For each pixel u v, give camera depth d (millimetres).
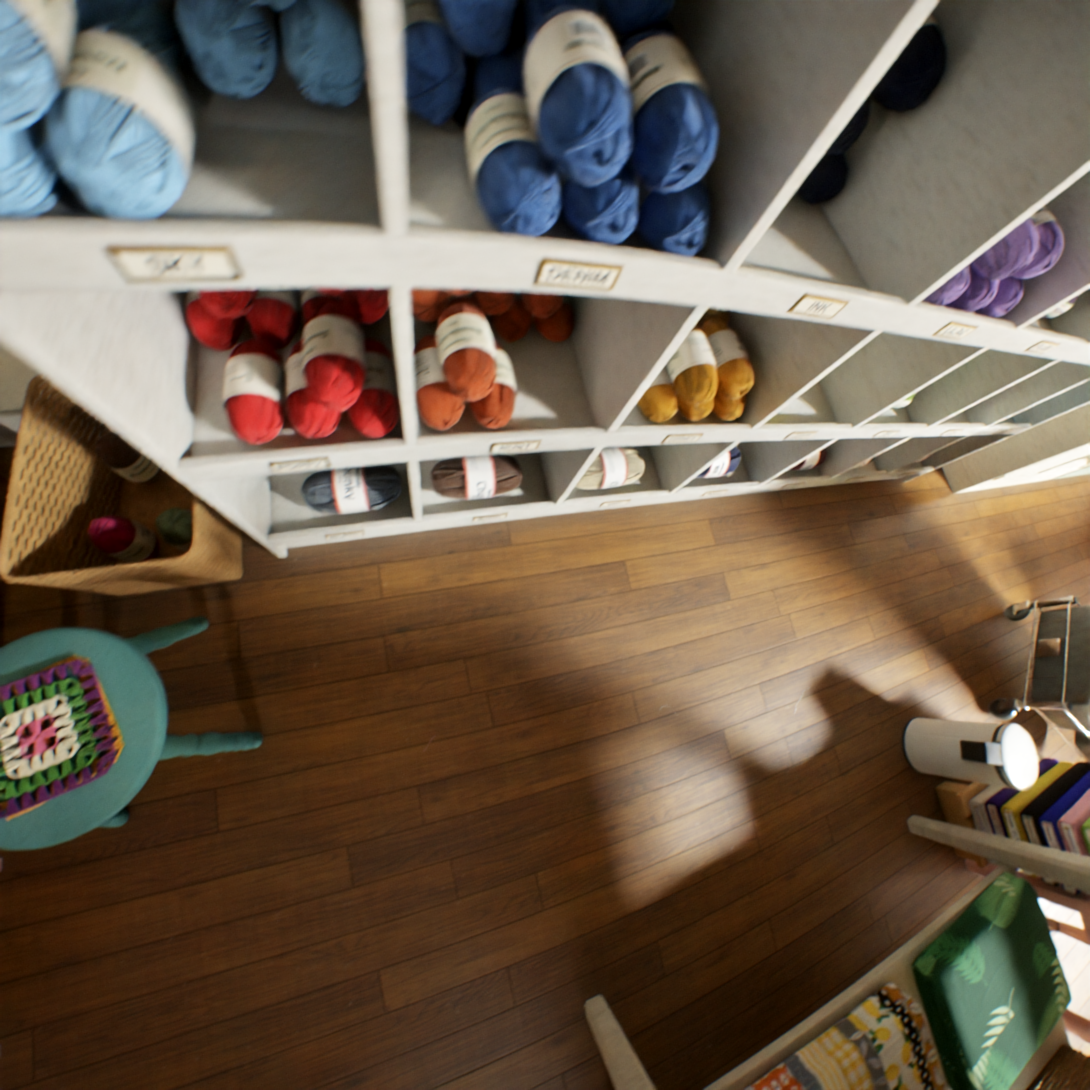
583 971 802
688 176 303
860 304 461
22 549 585
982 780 1002
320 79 309
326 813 770
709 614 1136
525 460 1010
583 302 678
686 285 391
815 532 1340
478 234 308
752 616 1174
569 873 856
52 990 573
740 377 661
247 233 254
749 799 1014
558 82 257
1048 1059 772
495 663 949
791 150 290
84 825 473
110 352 372
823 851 1025
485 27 302
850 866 1033
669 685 1046
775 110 295
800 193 524
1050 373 914
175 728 737
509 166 297
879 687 1234
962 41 372
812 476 1277
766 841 992
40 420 641
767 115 302
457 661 928
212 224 249
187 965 635
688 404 716
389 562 949
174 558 624
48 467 649
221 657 796
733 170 345
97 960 602
